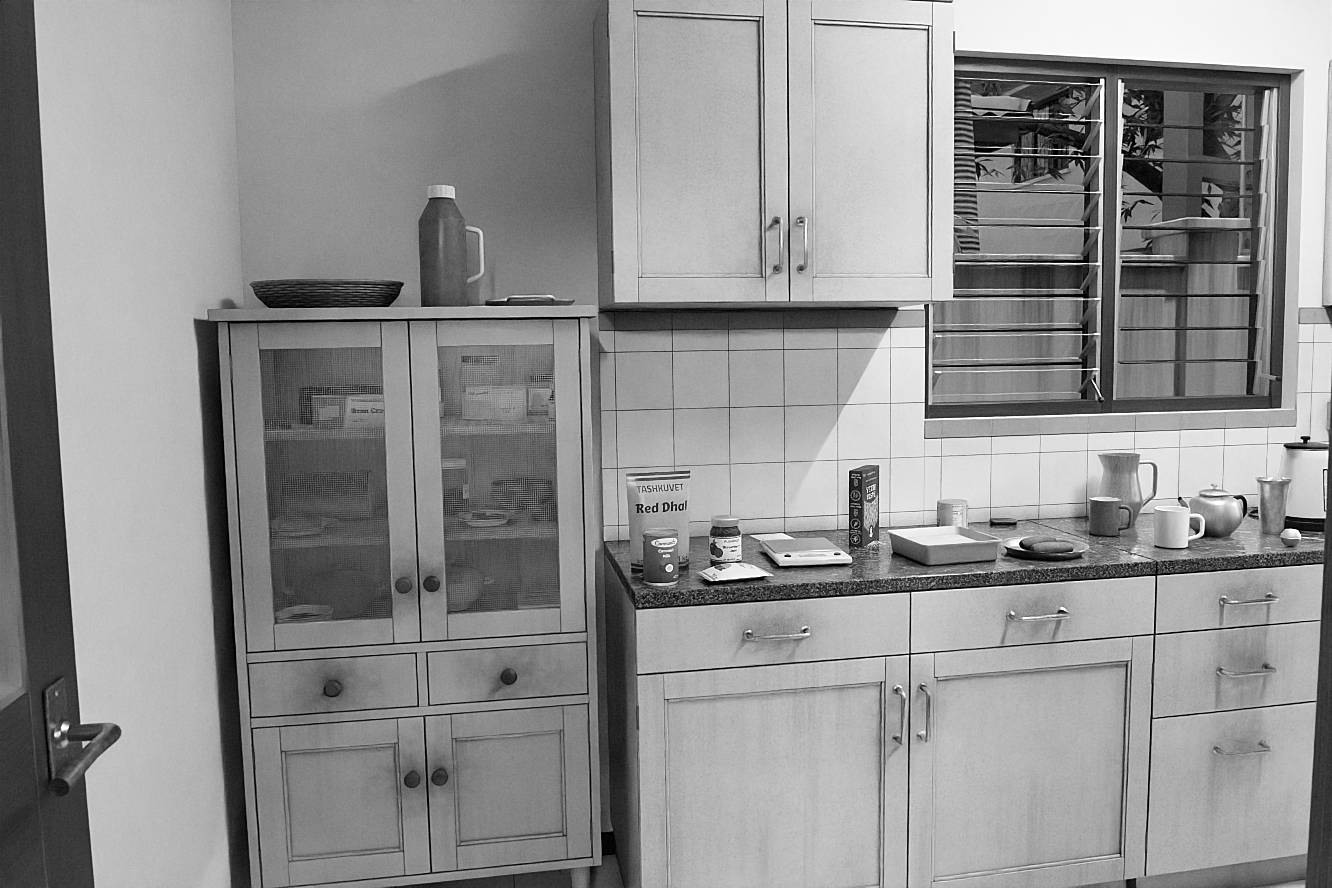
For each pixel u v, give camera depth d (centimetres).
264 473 201.9
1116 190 282.4
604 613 260.2
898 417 269.7
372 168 240.5
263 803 207.2
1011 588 217.3
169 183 183.6
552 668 216.1
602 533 258.4
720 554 222.9
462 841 216.2
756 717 209.8
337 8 236.0
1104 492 269.7
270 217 237.2
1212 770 230.9
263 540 202.9
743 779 210.4
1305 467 256.0
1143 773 227.5
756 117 224.9
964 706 218.5
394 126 240.7
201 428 200.0
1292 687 233.2
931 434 271.6
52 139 133.6
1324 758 76.5
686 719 207.0
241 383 199.6
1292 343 293.5
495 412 210.3
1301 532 253.1
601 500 257.6
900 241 233.6
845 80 227.9
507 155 246.1
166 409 178.6
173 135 186.6
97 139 149.4
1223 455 289.3
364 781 211.5
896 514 271.9
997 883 222.9
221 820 203.8
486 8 242.2
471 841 216.4
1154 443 284.7
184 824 180.0
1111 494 267.8
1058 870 225.6
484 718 214.3
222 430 215.7
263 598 203.8
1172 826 230.2
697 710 207.3
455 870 216.3
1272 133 291.2
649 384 256.5
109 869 144.7
